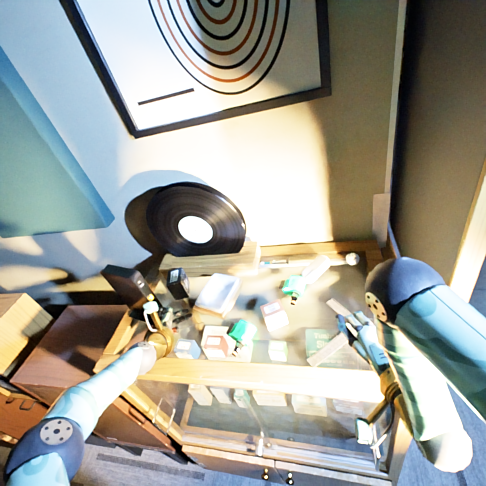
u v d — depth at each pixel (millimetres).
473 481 1069
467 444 330
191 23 570
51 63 682
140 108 703
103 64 643
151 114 707
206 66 614
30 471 275
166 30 586
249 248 861
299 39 553
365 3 510
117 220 991
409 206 657
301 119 656
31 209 953
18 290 1461
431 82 480
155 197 766
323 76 577
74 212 924
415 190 604
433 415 319
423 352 250
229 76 618
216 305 759
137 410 996
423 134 533
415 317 252
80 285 1320
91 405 366
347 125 646
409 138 618
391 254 822
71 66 677
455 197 423
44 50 666
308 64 577
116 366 449
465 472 1092
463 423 1199
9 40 667
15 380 946
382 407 408
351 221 812
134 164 824
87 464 1456
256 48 576
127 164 829
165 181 842
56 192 880
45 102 751
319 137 674
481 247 409
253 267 817
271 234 900
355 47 552
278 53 574
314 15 527
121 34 606
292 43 560
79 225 961
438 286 259
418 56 531
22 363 1076
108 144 797
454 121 409
